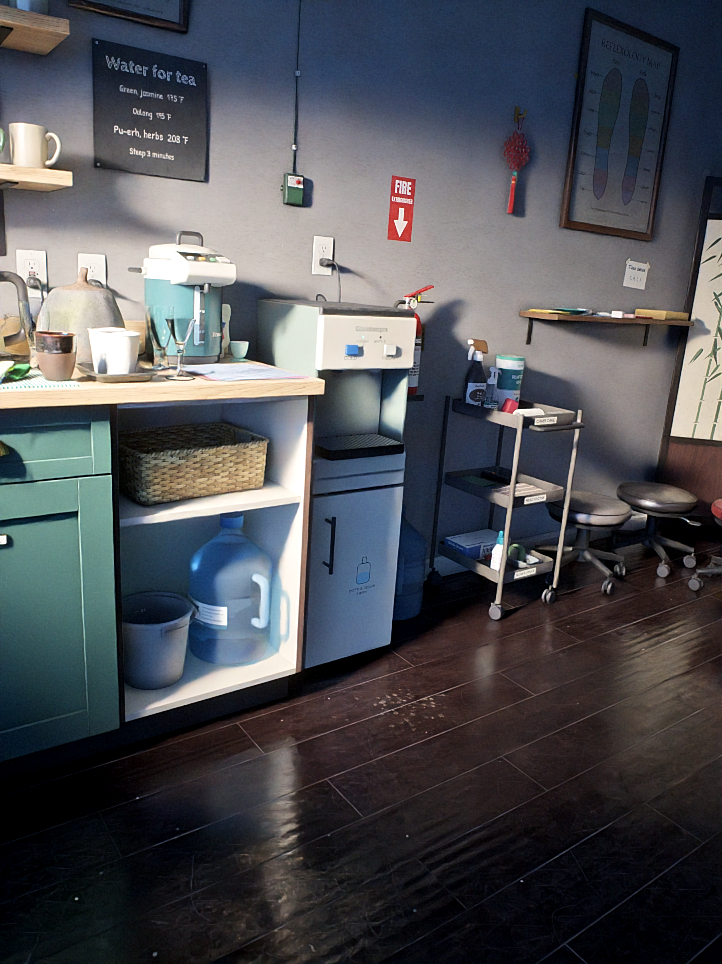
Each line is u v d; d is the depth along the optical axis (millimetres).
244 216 2104
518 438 2419
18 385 1373
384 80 2250
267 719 1933
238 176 2062
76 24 1729
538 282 2870
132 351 1502
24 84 1701
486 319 2759
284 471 1909
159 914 1318
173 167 1942
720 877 1487
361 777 1731
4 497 1407
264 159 2094
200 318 1812
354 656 2289
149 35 1830
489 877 1456
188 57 1899
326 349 1900
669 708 2109
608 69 2785
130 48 1804
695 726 2026
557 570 2734
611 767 1826
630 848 1556
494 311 2772
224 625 1901
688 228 3353
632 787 1755
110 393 1450
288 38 2040
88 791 1617
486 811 1644
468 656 2336
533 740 1919
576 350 3108
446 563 2958
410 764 1791
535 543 3263
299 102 2109
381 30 2199
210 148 1996
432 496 2833
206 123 1972
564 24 2610
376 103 2255
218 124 1991
